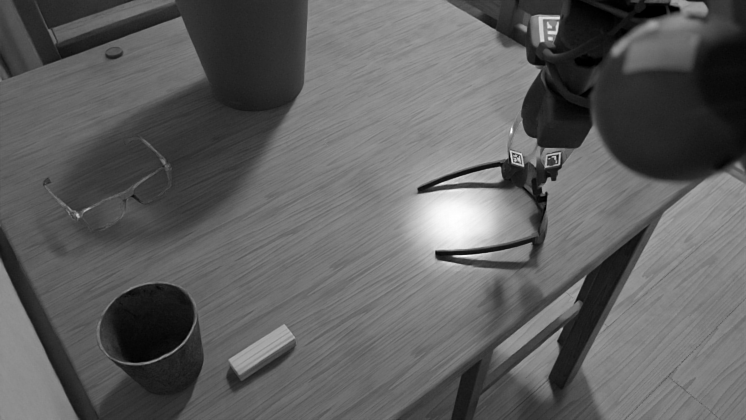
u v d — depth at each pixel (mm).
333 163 906
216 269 774
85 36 1129
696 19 166
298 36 924
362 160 910
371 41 1127
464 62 1082
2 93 1019
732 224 1805
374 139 942
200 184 876
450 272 771
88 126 962
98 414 646
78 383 853
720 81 155
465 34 1143
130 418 642
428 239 807
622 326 1569
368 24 1166
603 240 807
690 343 1536
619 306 1610
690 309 1604
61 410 599
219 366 683
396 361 687
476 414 1411
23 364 548
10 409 412
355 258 786
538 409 1419
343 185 875
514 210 843
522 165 701
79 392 808
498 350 1522
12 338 569
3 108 992
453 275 768
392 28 1157
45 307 735
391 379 673
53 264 778
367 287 755
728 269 1693
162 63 1078
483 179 884
